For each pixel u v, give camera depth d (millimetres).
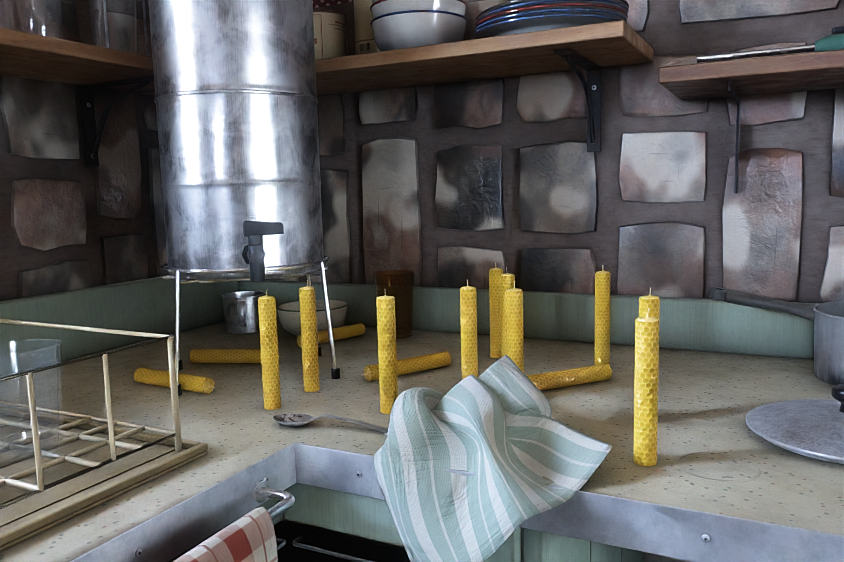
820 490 591
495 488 595
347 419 773
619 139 1127
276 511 638
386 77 1155
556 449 664
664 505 570
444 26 1063
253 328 1325
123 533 547
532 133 1190
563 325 1185
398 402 707
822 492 588
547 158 1175
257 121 886
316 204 972
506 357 739
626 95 1108
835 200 1004
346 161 1362
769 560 538
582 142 1149
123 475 653
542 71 1137
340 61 1070
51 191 1122
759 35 1020
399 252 1324
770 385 899
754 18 1021
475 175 1240
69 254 1162
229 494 649
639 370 644
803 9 985
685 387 900
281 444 734
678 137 1082
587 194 1152
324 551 720
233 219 892
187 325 1369
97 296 1187
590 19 943
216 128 877
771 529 535
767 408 754
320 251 989
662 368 995
